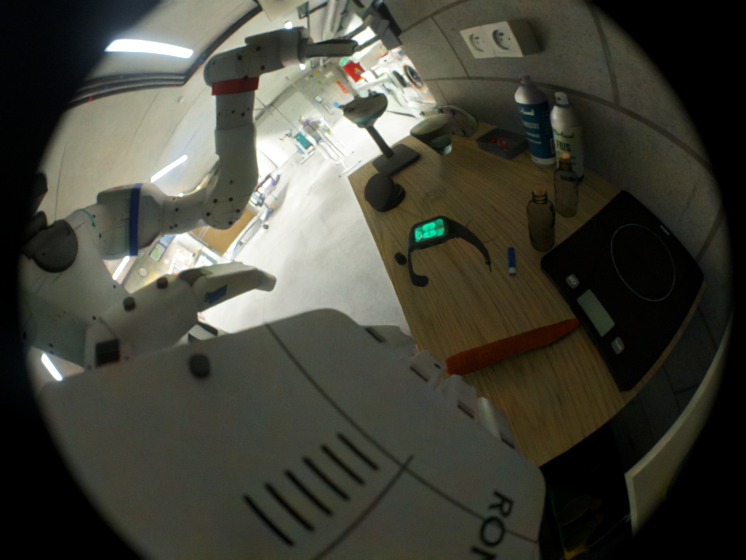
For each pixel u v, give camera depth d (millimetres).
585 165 246
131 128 832
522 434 172
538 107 207
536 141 266
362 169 716
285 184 5562
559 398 166
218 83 194
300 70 5008
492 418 68
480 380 233
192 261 5638
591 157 217
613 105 97
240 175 328
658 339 93
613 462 327
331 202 2868
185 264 5452
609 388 130
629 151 124
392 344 80
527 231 281
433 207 421
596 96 115
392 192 463
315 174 4191
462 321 284
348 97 7325
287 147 8309
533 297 239
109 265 2093
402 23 308
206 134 3483
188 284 52
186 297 50
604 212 189
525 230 284
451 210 390
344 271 1935
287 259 2768
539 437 158
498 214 326
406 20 285
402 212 467
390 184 457
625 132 109
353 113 359
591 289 176
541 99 193
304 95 6730
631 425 275
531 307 235
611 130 134
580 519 182
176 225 319
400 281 378
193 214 332
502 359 218
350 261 1957
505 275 276
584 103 148
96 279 127
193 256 5757
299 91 6551
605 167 197
